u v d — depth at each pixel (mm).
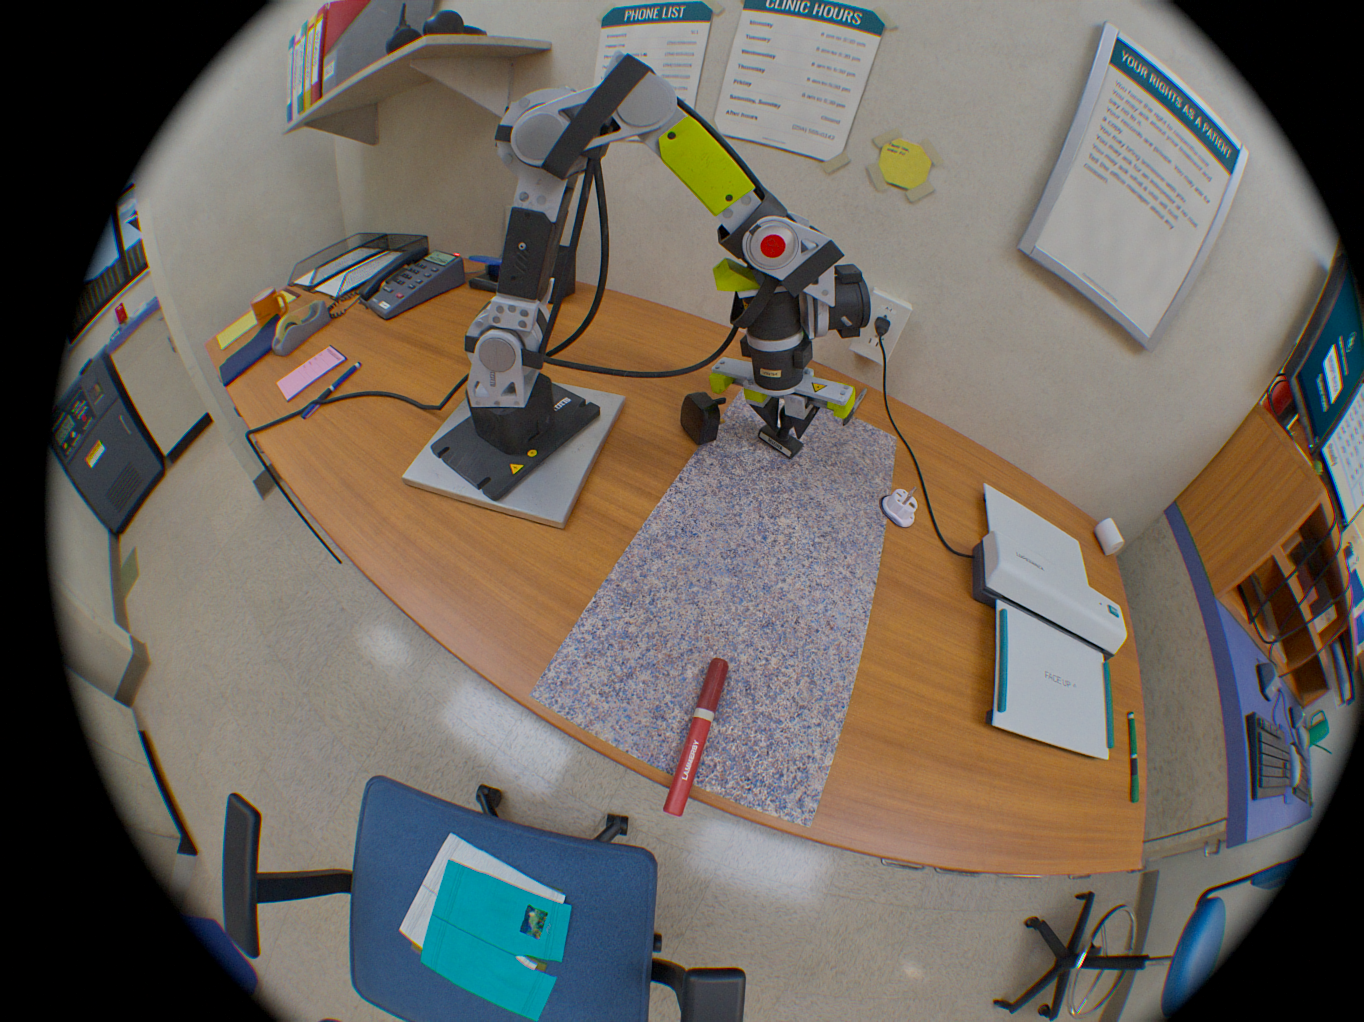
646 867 410
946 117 338
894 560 455
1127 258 322
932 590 437
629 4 310
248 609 722
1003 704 321
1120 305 375
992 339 545
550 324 312
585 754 851
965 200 417
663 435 508
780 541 438
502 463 400
